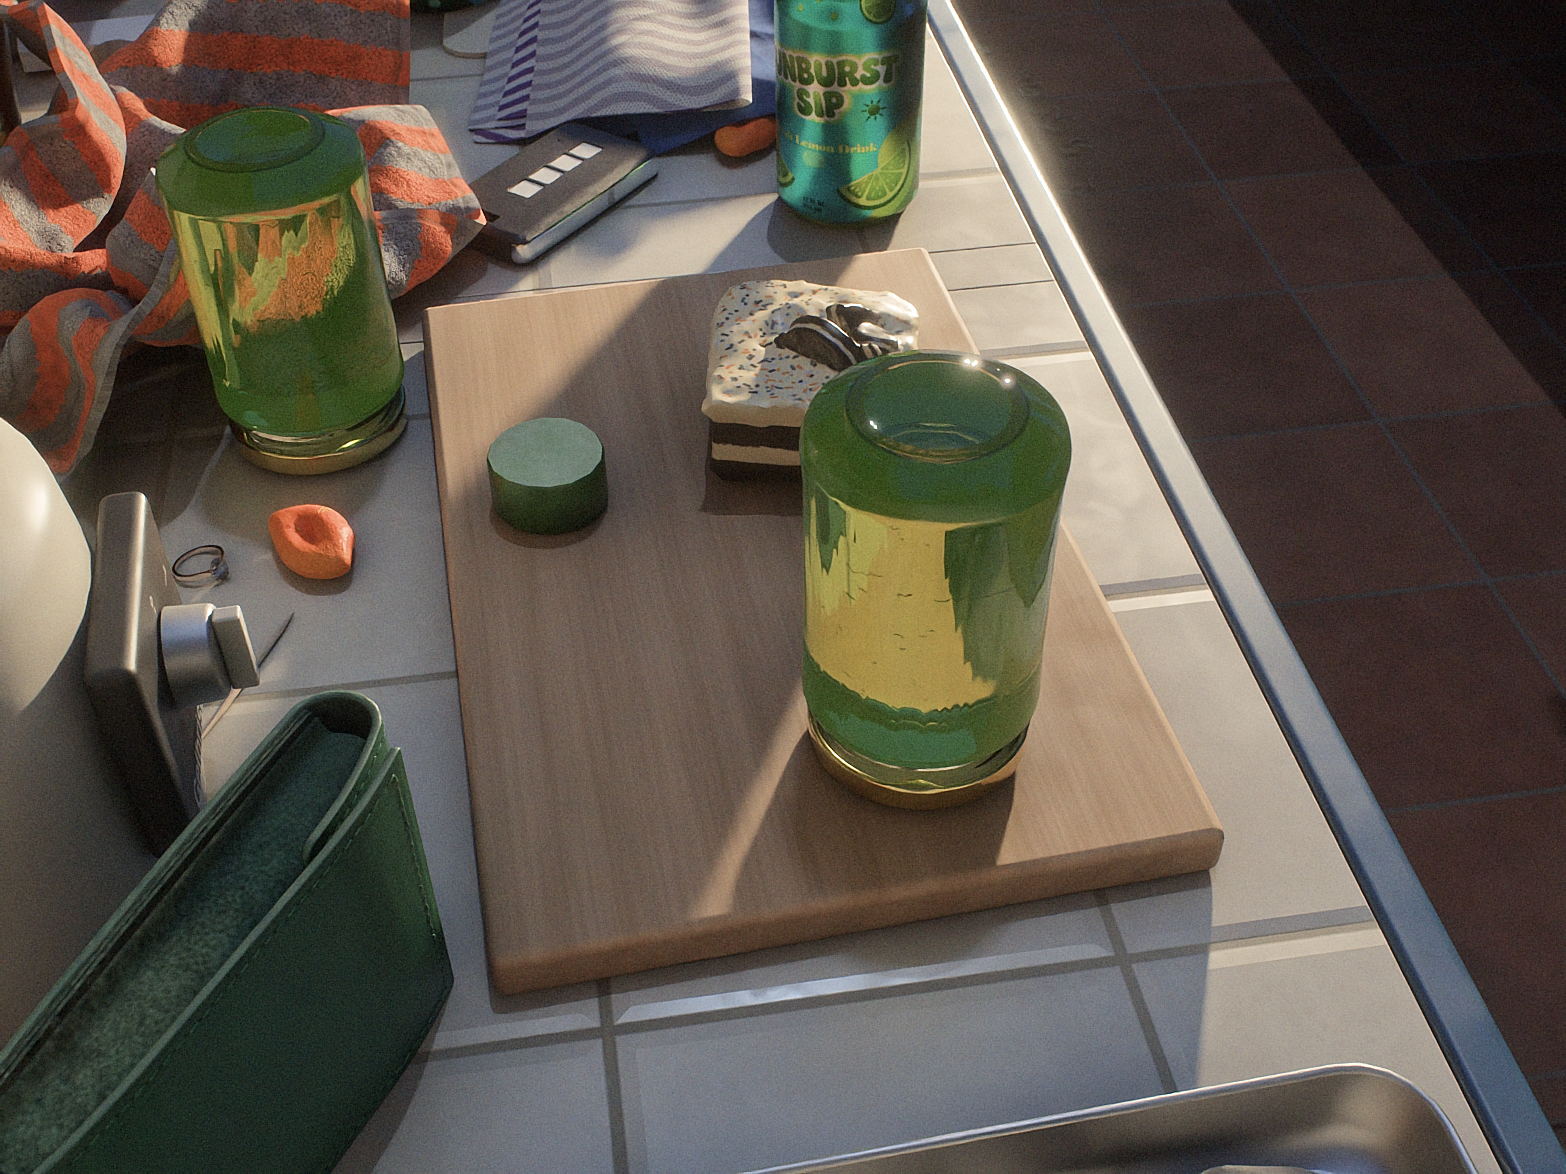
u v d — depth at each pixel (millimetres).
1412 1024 491
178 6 788
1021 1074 481
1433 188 2592
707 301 733
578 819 526
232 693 589
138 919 402
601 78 874
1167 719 578
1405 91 2819
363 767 433
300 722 445
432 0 967
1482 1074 478
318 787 436
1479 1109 471
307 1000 424
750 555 614
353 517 660
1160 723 552
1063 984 502
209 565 641
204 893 414
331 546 628
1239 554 637
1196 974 504
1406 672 1853
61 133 695
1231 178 2621
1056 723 553
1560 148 2676
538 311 729
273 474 680
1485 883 1646
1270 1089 450
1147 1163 452
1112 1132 447
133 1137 375
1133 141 2708
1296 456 2126
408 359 736
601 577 606
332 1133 455
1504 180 2607
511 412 677
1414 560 1984
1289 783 557
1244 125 2741
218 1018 391
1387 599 1936
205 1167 404
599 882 509
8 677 439
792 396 615
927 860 513
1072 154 2680
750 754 545
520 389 689
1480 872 1656
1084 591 598
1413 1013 494
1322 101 2797
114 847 485
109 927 398
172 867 411
